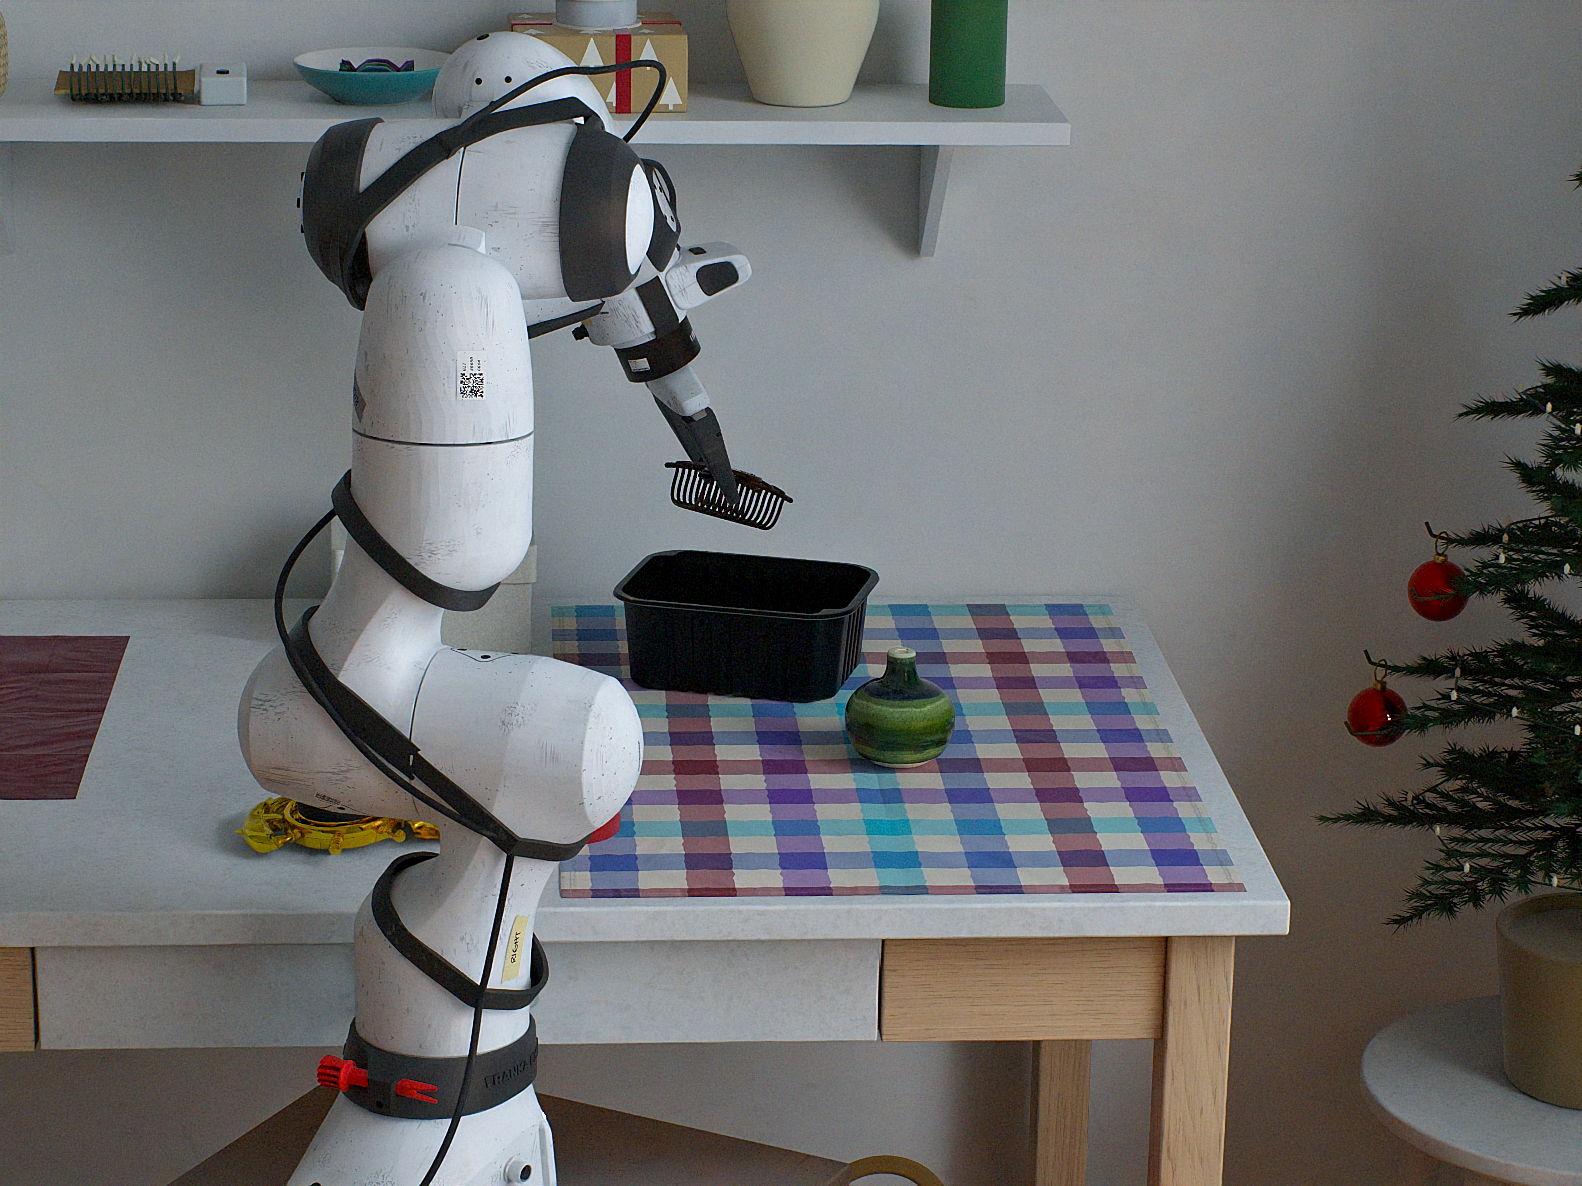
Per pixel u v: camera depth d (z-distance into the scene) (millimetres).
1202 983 2605
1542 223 3179
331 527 3056
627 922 2532
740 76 3099
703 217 3130
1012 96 3056
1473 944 3364
